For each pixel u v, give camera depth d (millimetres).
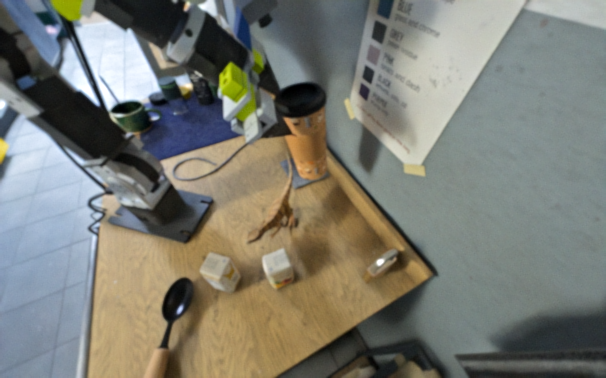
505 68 227
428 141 337
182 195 567
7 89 275
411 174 395
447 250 382
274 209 459
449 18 255
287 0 569
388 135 410
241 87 218
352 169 575
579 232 220
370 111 431
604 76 174
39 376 1010
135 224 513
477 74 249
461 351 442
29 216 1532
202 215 533
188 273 456
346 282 449
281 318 407
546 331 282
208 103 834
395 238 457
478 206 305
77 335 1109
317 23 488
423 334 547
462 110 279
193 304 420
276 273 366
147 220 511
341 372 935
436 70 289
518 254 280
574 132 200
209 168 642
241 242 500
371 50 375
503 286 313
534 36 201
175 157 669
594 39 173
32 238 1430
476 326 384
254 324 401
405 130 370
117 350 375
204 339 386
